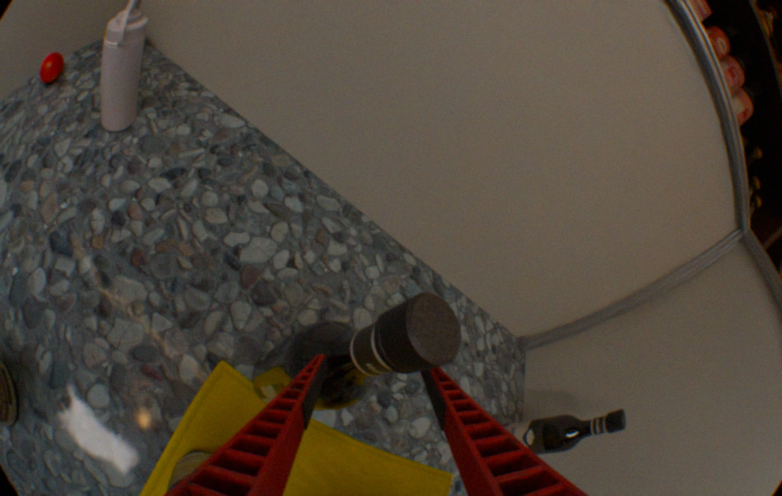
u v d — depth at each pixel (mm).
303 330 167
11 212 81
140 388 157
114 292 176
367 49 282
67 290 134
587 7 174
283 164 398
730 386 143
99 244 178
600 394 356
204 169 305
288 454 64
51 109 136
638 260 356
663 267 344
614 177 293
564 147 295
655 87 196
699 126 190
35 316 91
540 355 530
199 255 259
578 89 243
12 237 80
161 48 308
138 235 216
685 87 172
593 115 255
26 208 103
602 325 443
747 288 181
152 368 175
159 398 165
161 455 136
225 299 259
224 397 209
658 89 195
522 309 509
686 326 277
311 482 209
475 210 396
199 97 342
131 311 183
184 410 176
